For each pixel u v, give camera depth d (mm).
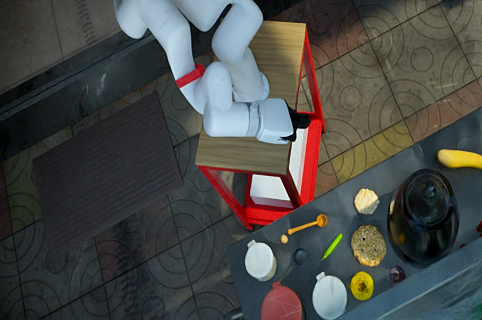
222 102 1273
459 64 2499
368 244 1435
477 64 2488
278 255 1476
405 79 2511
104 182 2544
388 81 2519
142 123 2612
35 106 2724
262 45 1788
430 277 957
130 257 2423
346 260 1449
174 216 2455
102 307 2371
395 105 2479
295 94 1719
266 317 1314
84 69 2752
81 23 2841
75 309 2384
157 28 1273
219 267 2358
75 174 2576
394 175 1502
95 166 2574
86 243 2470
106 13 2840
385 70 2538
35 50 2827
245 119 1303
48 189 2570
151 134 2587
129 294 2373
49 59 2799
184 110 2610
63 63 2779
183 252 2399
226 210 2432
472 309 1285
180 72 1343
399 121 2453
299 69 1745
